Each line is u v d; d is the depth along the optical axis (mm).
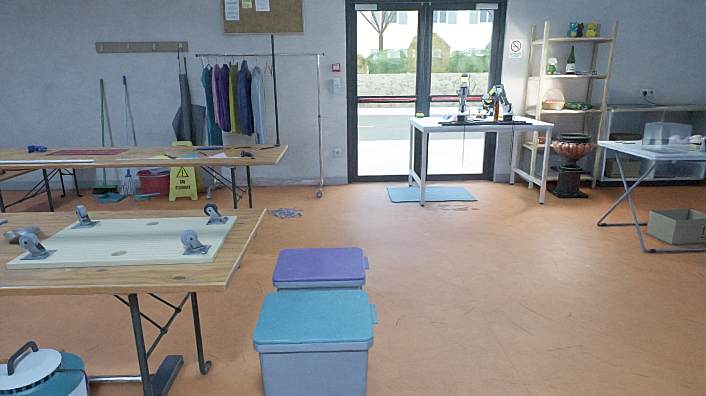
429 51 5032
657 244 3431
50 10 4763
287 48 4931
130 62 4927
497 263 3123
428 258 3219
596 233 3676
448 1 4890
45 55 4884
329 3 4817
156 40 4872
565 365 2037
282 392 1354
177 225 1618
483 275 2942
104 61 4917
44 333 2334
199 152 3225
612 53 4685
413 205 4499
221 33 4871
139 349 1361
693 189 4984
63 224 1698
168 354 2148
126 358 2121
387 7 4909
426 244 3480
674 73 5115
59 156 3125
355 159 5359
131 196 4943
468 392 1872
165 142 5175
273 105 5094
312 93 5069
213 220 1642
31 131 5101
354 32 4970
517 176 5385
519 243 3481
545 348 2163
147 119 5099
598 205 4434
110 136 5140
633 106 4856
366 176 5420
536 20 4920
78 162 2883
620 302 2583
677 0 4903
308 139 5209
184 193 4761
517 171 5074
